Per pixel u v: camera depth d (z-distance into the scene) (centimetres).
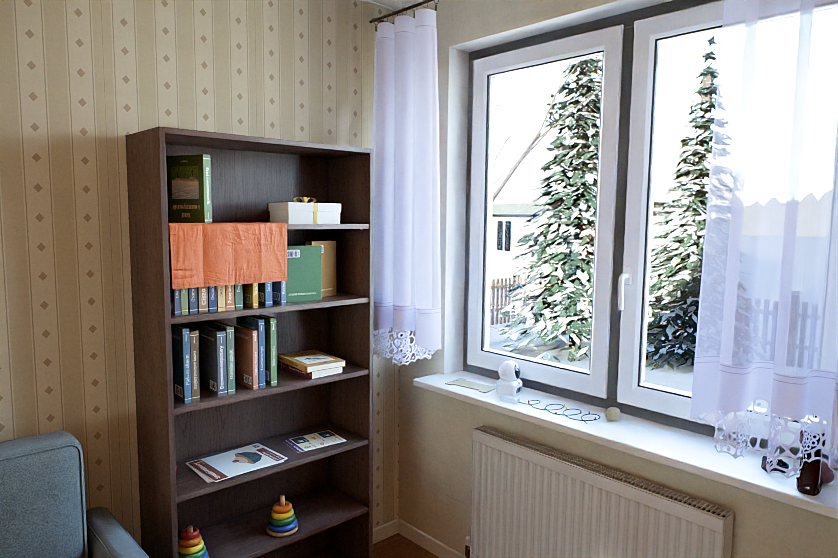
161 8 204.6
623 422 209.4
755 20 143.9
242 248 199.2
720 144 159.5
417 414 284.0
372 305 238.0
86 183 193.8
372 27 263.7
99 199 196.8
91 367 199.4
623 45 210.4
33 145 183.3
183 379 194.0
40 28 181.9
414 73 240.0
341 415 256.3
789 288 142.1
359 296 240.3
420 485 285.7
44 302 188.8
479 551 246.0
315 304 220.8
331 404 261.3
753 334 152.4
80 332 196.3
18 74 179.2
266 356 216.6
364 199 235.4
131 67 199.8
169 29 206.9
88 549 184.8
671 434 198.3
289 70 238.6
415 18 229.1
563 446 224.9
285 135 239.9
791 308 142.0
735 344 151.1
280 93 236.9
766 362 157.7
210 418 226.5
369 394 240.9
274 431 245.5
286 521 224.0
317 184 249.2
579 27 222.5
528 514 226.1
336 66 253.1
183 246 186.0
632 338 212.9
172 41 207.9
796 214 148.2
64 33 186.2
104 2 192.9
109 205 198.9
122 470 208.9
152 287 190.3
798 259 140.4
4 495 162.6
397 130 245.0
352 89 259.4
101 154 196.0
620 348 216.5
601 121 217.0
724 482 168.2
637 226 208.9
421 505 286.0
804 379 142.7
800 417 143.6
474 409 256.9
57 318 191.6
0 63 176.1
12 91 178.6
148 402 199.8
